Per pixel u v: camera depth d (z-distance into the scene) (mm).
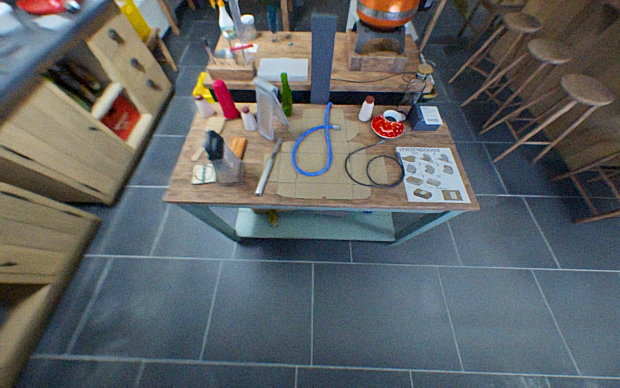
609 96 1303
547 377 1139
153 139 1975
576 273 1394
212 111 991
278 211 1433
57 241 1276
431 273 1396
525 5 2206
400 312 1289
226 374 1149
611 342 1213
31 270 1160
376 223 1399
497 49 2530
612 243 1489
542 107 2020
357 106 1031
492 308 1297
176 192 801
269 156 879
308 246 1485
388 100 1110
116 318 1278
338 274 1395
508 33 2392
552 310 1291
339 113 1003
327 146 905
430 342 1215
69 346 1211
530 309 1294
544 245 1484
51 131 1202
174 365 1168
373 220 1409
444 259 1440
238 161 825
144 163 1840
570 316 1276
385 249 1474
